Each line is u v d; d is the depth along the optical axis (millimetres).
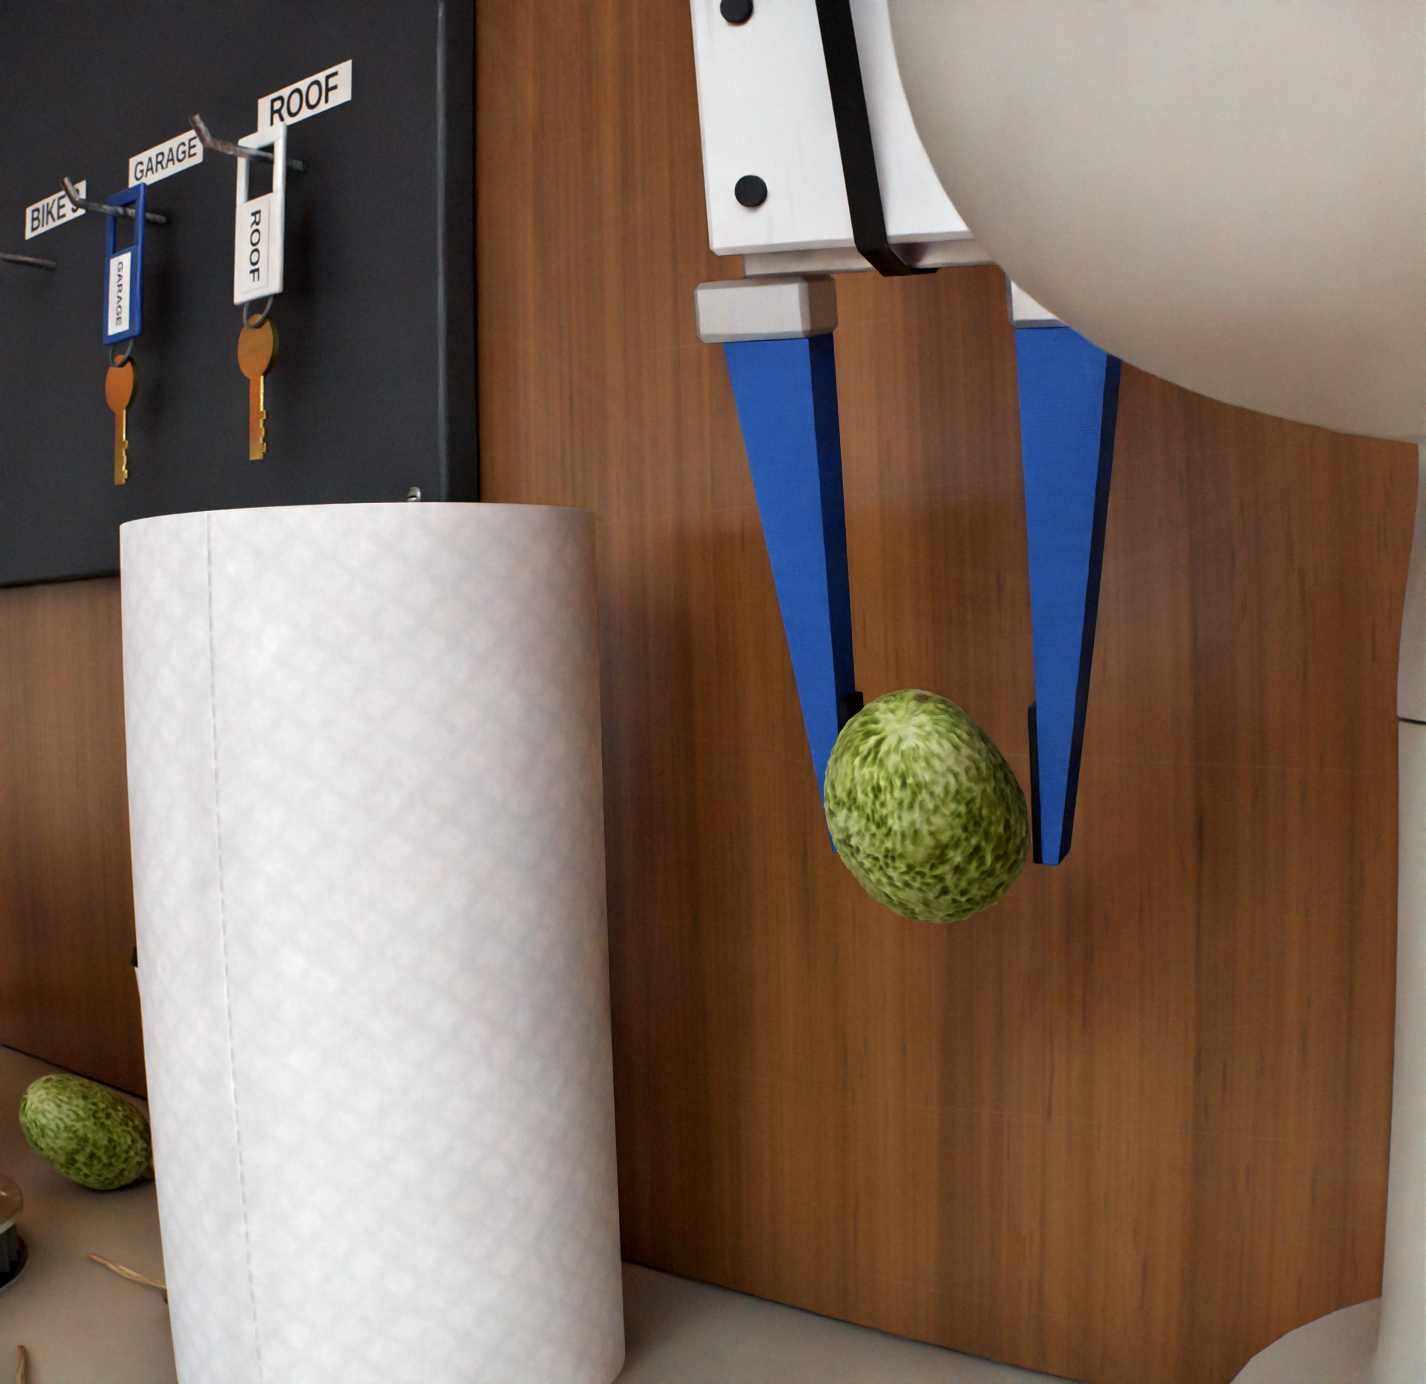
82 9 764
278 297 655
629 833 562
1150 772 440
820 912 512
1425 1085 219
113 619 778
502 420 596
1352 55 123
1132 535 440
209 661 427
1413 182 128
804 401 360
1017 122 142
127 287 693
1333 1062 408
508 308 592
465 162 596
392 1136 427
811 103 330
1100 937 451
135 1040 783
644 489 553
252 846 425
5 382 815
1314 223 132
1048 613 351
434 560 429
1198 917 432
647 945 559
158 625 437
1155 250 140
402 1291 428
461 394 597
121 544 458
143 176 723
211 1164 435
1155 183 136
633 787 560
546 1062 449
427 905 429
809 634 372
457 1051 432
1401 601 394
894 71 323
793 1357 488
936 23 147
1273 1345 267
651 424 550
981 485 470
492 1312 436
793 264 353
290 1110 426
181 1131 442
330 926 424
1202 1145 432
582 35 565
